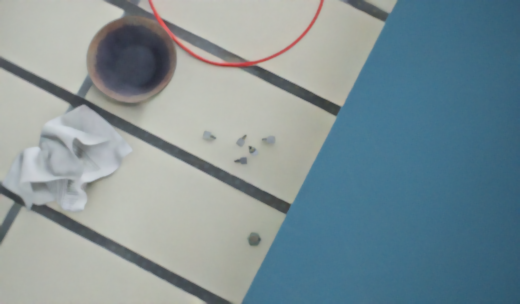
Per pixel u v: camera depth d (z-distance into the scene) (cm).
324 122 109.0
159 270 109.5
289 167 107.9
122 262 105.8
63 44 111.2
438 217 49.2
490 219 47.2
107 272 105.5
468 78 52.4
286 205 107.3
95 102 109.7
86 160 107.8
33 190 106.1
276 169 107.9
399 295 48.4
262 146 108.5
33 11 112.1
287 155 108.2
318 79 110.1
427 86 54.1
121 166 108.1
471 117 51.0
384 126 54.7
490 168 48.6
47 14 112.1
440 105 52.8
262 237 106.3
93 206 107.1
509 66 51.0
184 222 106.7
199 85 110.1
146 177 107.8
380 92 56.2
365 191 53.3
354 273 51.0
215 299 105.1
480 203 48.0
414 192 51.0
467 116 51.2
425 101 53.6
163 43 107.0
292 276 53.7
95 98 109.8
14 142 108.8
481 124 50.3
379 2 112.1
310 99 109.9
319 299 51.6
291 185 107.5
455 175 49.8
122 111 109.5
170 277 105.6
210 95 109.8
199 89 110.0
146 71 109.3
